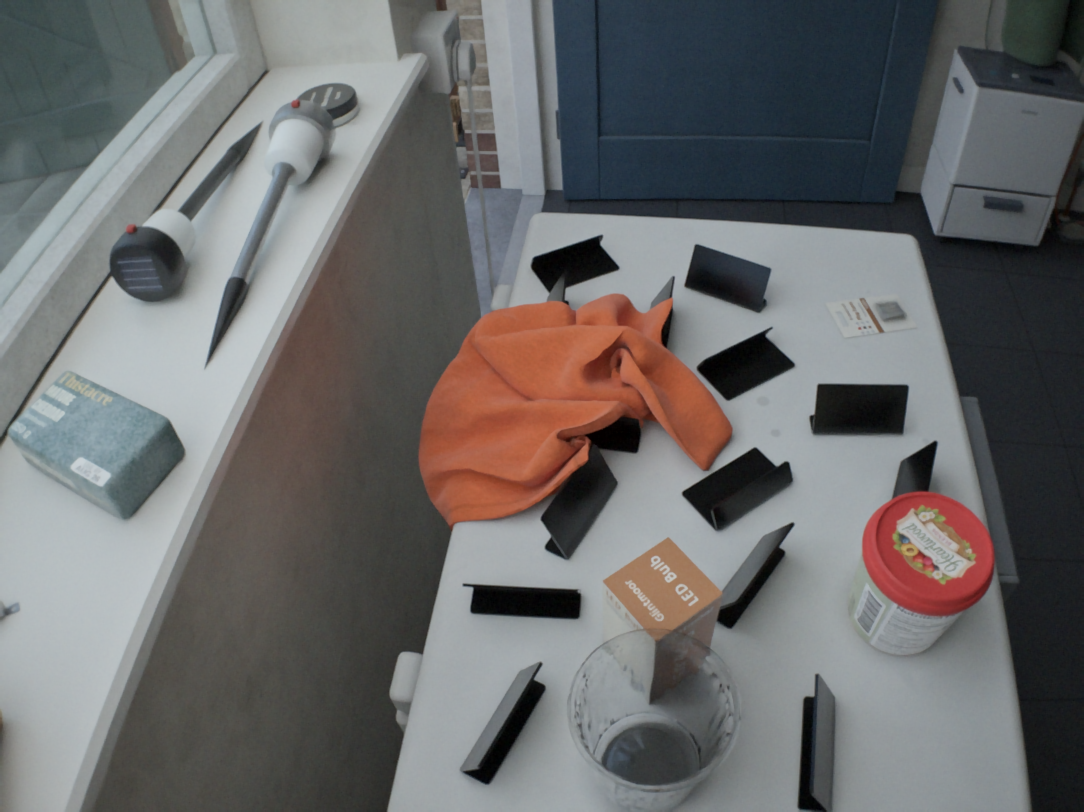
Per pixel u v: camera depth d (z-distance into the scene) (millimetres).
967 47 2155
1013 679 673
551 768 652
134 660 505
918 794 613
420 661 748
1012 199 2274
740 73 2308
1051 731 1463
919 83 2265
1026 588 1681
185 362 679
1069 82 2029
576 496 786
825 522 794
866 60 2240
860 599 685
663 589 619
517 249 2519
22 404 667
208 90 916
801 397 901
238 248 781
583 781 644
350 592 1003
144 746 562
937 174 2394
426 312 1259
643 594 617
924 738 644
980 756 628
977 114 2094
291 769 835
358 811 1052
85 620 518
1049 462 1899
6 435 643
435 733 676
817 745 603
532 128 2517
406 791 643
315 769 902
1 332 641
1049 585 1680
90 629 514
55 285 691
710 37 2228
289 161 805
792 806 618
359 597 1036
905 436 857
